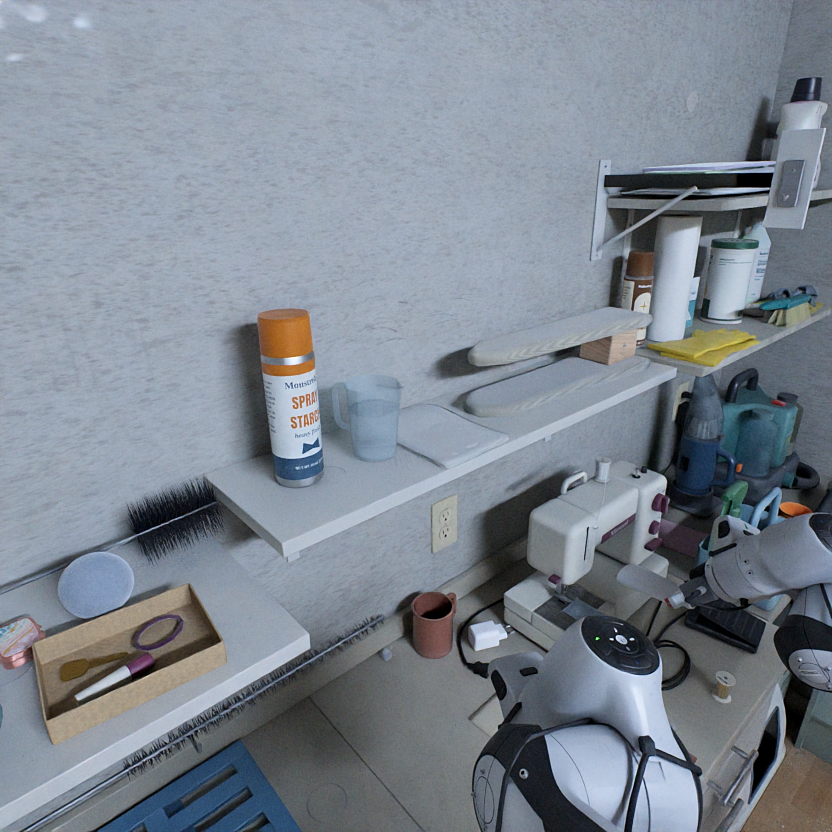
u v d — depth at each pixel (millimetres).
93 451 700
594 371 1111
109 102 613
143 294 687
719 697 1013
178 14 632
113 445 713
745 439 1688
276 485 769
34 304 619
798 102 1465
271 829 814
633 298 1285
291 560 944
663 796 444
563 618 1092
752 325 1498
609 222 1275
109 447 710
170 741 558
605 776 440
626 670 483
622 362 1159
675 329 1355
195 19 644
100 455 706
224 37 668
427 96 872
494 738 473
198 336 745
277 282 796
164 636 599
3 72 551
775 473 1647
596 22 1070
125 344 690
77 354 659
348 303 882
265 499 736
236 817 830
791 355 1771
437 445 857
